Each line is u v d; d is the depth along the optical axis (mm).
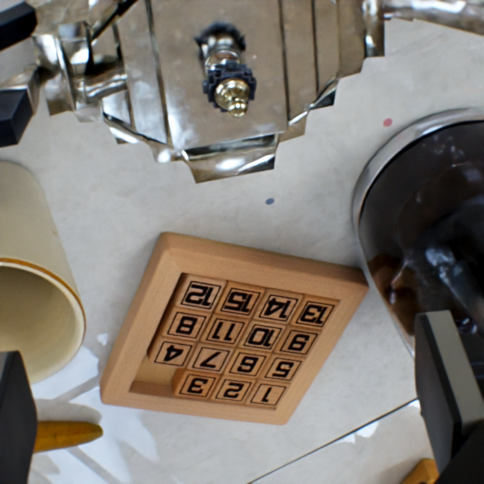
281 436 758
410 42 542
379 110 570
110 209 579
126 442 726
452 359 177
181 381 661
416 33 539
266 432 751
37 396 674
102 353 658
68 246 591
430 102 573
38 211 501
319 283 628
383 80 556
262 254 618
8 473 175
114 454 734
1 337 515
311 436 765
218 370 661
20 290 535
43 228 488
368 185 584
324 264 637
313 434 764
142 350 636
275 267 612
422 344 189
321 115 565
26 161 545
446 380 172
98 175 561
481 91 575
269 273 613
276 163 581
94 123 538
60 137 539
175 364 648
